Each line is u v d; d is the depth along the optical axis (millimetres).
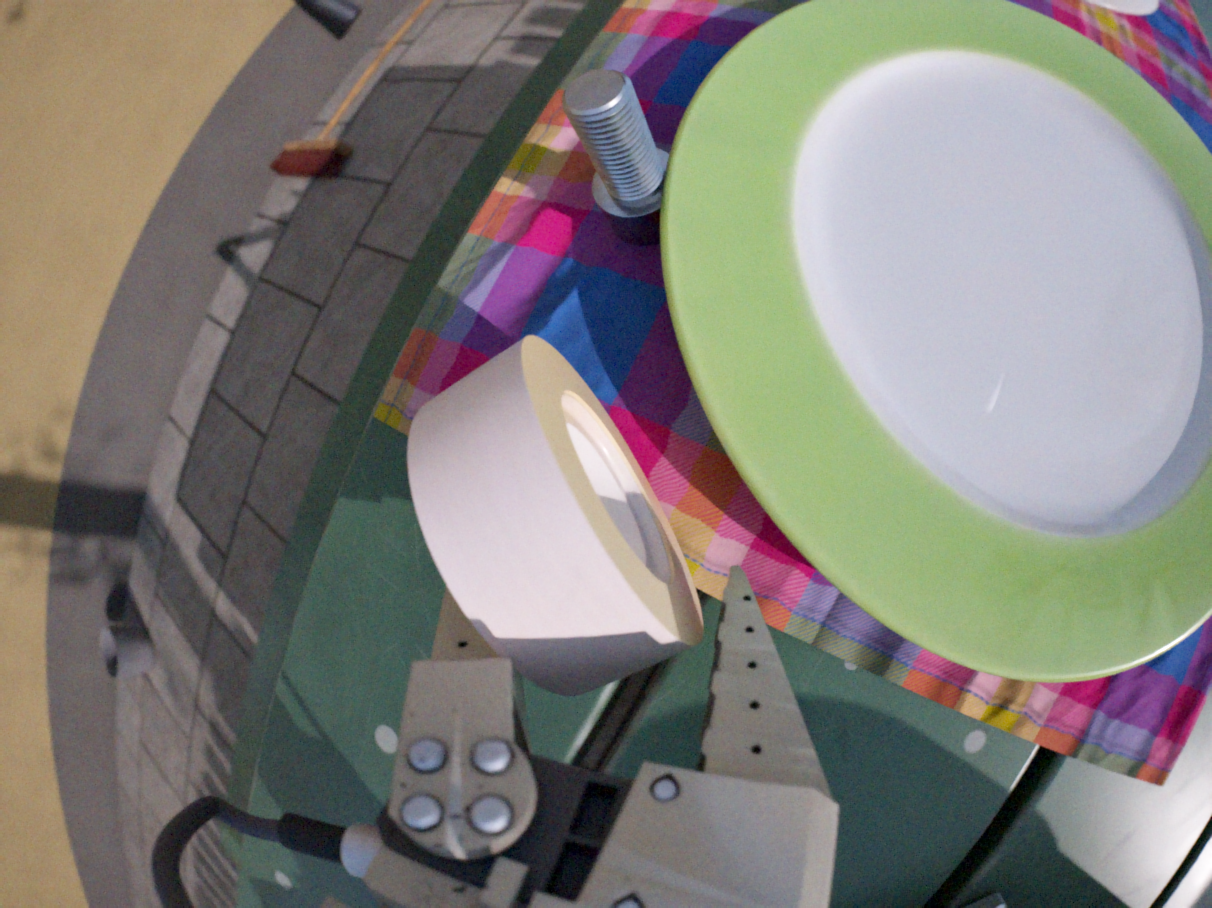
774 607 154
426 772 68
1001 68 140
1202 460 100
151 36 739
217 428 1275
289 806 196
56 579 1067
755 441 140
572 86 126
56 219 771
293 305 1244
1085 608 107
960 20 140
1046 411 130
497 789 66
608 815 74
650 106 194
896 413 141
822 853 59
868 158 157
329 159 1274
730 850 59
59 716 1075
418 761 68
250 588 1150
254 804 203
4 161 531
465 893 57
